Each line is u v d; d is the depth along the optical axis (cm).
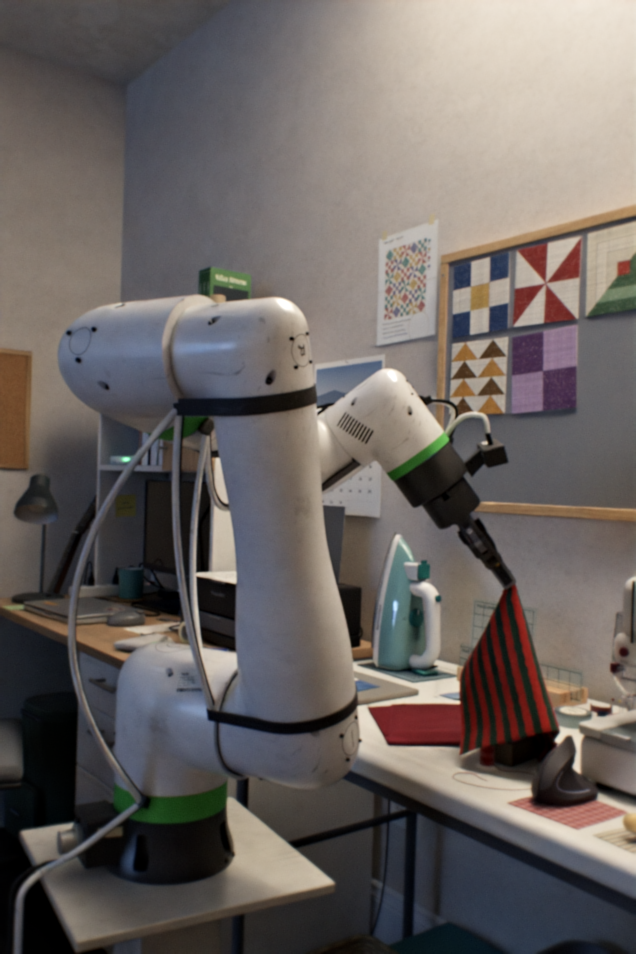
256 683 88.5
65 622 235.2
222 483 235.1
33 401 334.3
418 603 187.4
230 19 289.7
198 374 83.8
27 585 334.4
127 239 350.7
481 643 129.1
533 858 108.2
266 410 81.6
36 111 332.8
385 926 216.0
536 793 110.6
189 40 312.5
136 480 304.0
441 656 204.7
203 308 85.4
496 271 191.0
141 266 339.7
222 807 102.4
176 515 88.8
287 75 262.0
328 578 88.8
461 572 200.3
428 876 206.4
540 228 184.5
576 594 175.0
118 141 353.1
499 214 193.7
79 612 238.7
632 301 163.9
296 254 256.0
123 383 87.8
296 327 82.1
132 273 346.1
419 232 214.1
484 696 126.8
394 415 121.9
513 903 185.9
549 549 180.6
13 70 327.2
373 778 128.2
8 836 272.7
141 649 104.0
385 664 186.2
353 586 214.2
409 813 196.4
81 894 94.0
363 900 216.3
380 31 227.9
